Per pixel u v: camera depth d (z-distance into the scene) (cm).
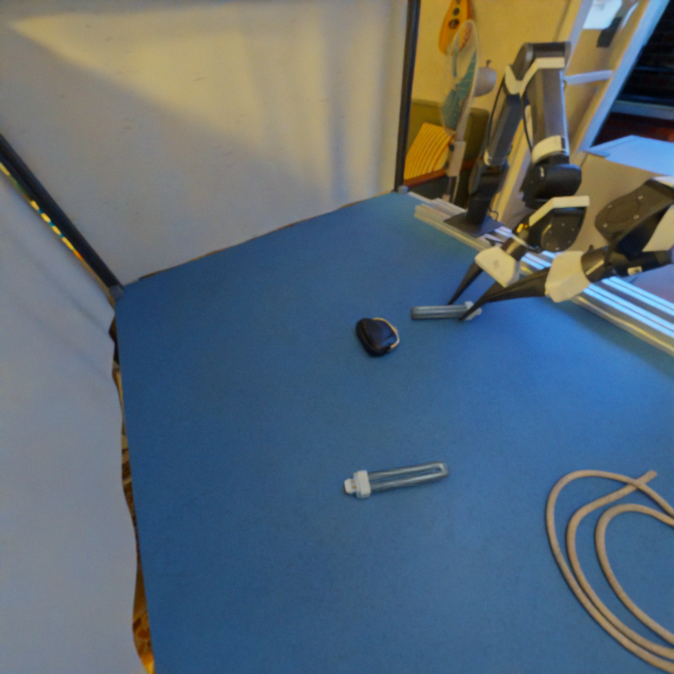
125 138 64.8
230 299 76.6
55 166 61.4
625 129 252.5
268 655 31.8
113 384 58.5
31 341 40.3
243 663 31.4
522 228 52.9
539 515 39.6
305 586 35.9
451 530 39.1
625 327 61.1
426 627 32.7
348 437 49.2
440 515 40.4
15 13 47.0
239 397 55.8
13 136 55.2
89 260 73.0
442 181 178.8
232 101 71.9
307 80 78.2
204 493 44.2
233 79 69.2
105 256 77.4
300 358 61.6
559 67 49.3
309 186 98.6
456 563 36.6
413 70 88.7
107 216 72.7
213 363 61.9
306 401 54.4
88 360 54.4
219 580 36.7
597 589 33.8
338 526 40.3
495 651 30.9
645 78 228.7
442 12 177.5
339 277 80.3
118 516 39.7
